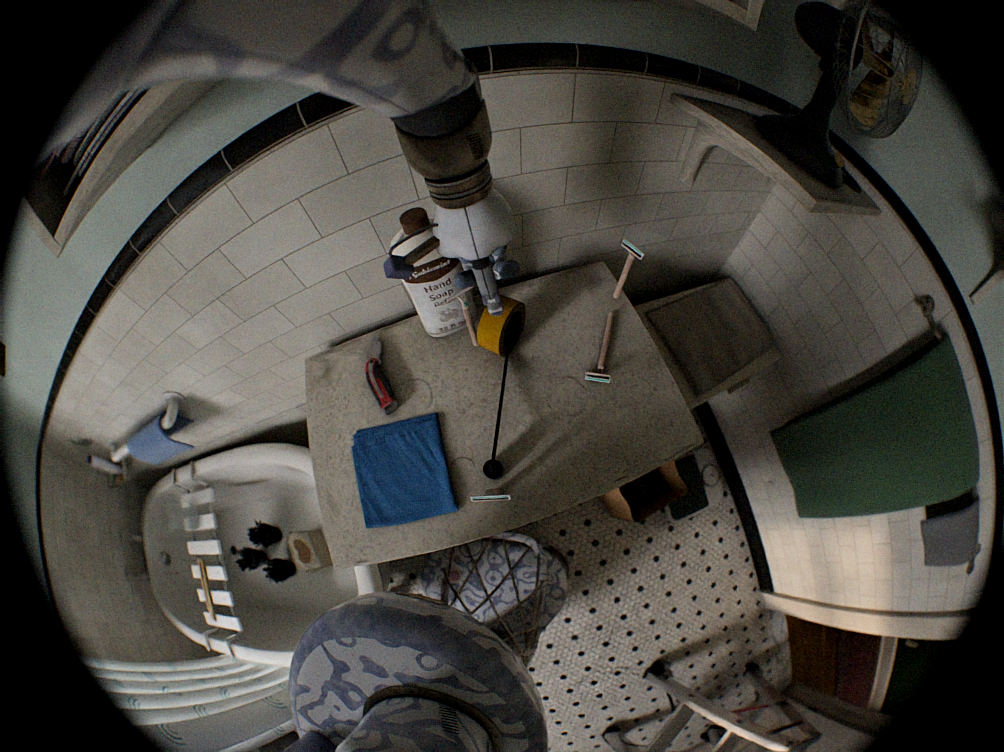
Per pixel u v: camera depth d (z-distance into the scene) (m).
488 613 0.756
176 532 0.697
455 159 0.193
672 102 0.300
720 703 0.596
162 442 0.406
